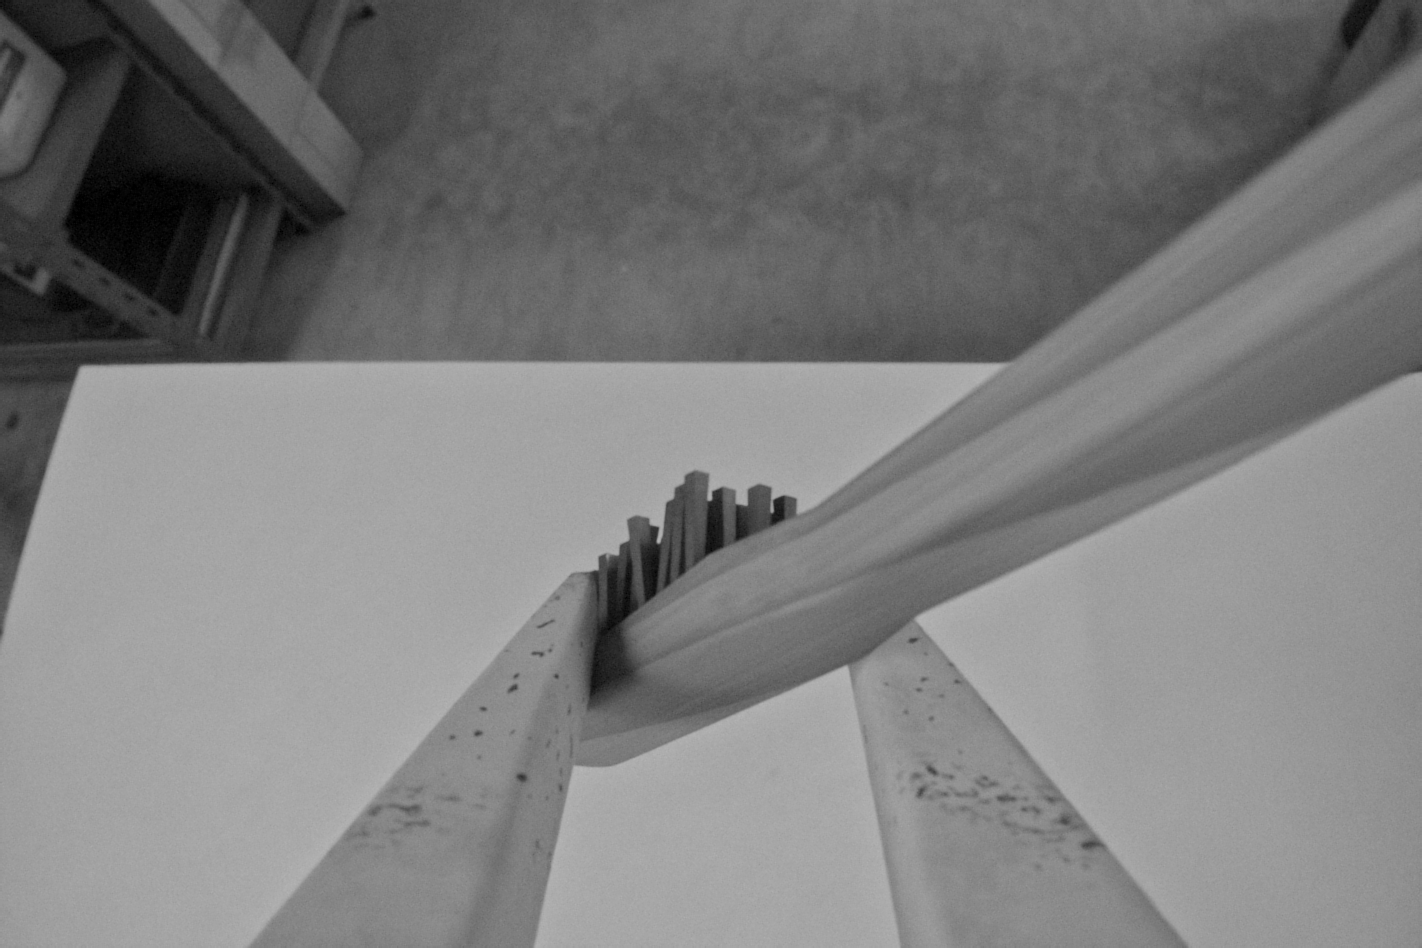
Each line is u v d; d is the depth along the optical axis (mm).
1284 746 359
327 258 1555
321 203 1554
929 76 1473
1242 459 73
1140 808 361
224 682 453
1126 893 83
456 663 436
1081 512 81
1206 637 381
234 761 437
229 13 1224
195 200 1375
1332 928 329
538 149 1559
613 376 478
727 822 389
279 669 451
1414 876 328
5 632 490
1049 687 386
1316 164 55
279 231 1602
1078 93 1413
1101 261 1299
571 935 382
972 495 81
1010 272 1318
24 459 1528
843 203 1410
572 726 130
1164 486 77
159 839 428
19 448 1540
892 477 93
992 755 104
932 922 83
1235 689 371
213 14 1190
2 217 938
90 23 1098
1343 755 352
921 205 1385
